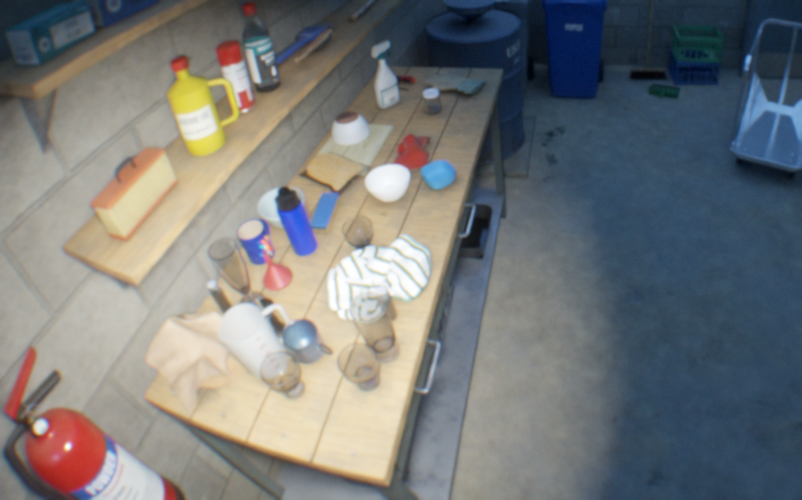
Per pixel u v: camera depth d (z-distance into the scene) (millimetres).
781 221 2443
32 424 304
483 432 1400
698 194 2703
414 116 1811
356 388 780
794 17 3876
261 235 1044
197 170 809
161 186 714
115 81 727
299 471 1024
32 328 422
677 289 2055
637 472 1256
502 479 1230
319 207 1245
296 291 994
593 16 3438
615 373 1653
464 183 1445
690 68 3956
